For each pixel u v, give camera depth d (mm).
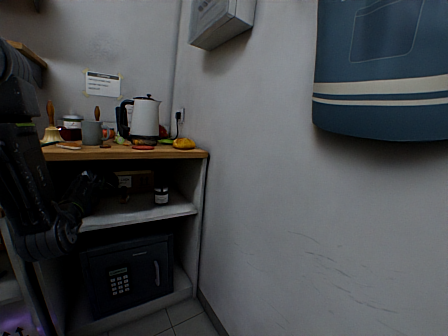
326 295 363
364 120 248
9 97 208
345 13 248
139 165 991
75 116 754
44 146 515
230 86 633
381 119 228
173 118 1172
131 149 621
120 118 845
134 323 795
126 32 917
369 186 294
